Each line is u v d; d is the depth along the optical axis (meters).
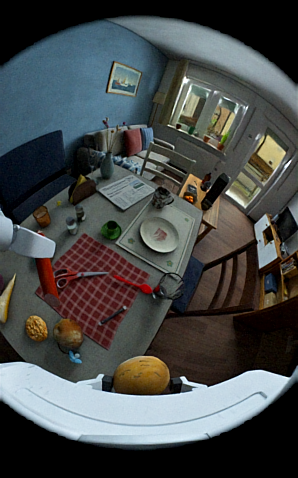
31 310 0.316
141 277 0.492
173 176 2.504
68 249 0.486
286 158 1.162
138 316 0.407
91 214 0.607
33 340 0.255
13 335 0.228
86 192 0.636
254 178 1.935
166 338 0.943
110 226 0.576
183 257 0.579
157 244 0.581
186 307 0.748
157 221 0.651
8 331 0.226
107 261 0.499
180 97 1.623
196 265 0.899
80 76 0.573
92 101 0.968
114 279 0.466
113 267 0.491
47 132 0.838
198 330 1.018
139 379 0.066
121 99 1.258
